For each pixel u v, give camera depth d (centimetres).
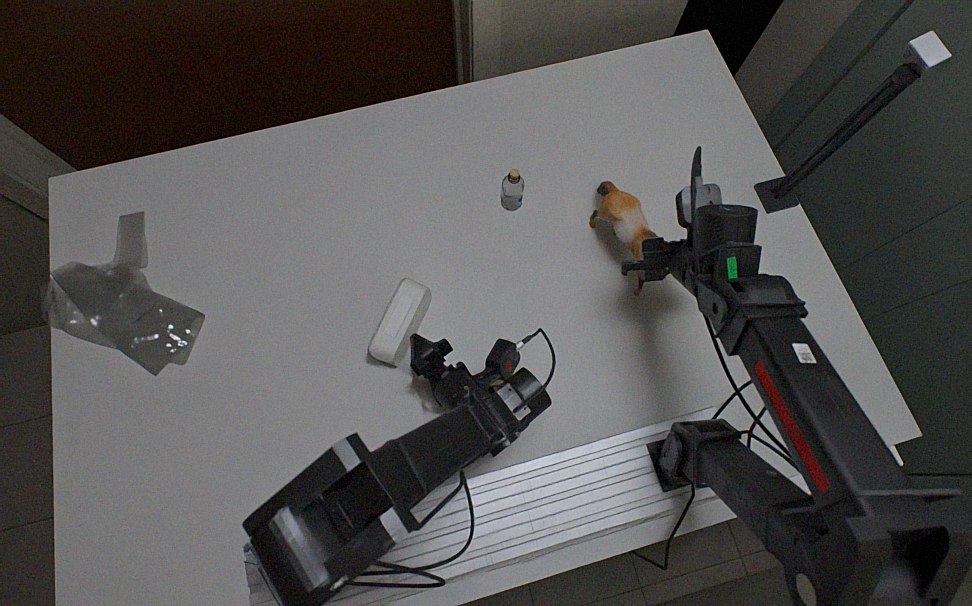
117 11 89.2
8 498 149.5
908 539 36.6
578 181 95.4
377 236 91.8
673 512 77.6
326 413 82.1
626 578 143.4
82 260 90.2
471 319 87.0
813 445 40.4
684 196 62.1
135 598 73.8
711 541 146.4
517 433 81.2
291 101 118.6
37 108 103.0
